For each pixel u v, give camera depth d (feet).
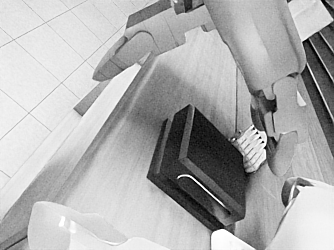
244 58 0.555
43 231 0.375
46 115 4.451
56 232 0.352
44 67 4.913
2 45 4.505
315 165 2.155
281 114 0.638
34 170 3.468
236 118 1.458
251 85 0.594
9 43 4.625
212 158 0.778
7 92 4.157
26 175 3.366
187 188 0.733
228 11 0.523
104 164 0.664
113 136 0.737
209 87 1.381
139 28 0.610
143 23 0.603
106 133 0.752
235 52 0.560
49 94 4.700
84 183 0.605
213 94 1.373
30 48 4.897
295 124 0.657
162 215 0.719
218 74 1.573
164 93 1.034
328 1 6.511
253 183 1.204
